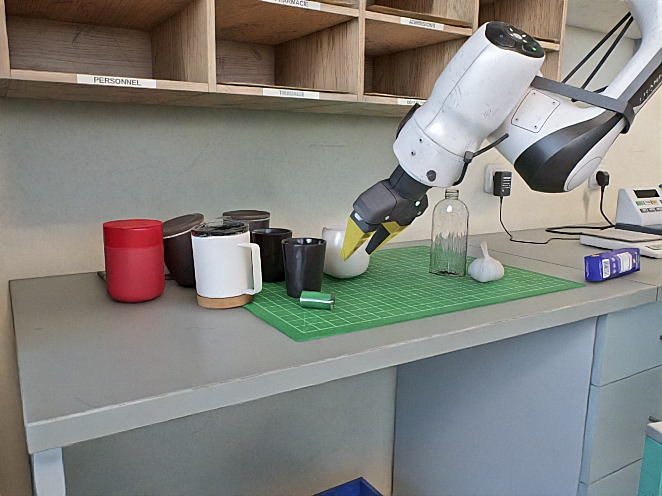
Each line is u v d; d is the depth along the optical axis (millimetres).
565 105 606
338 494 1303
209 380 573
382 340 700
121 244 816
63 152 1002
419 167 623
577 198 1827
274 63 1180
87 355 635
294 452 1389
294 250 850
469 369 1271
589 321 998
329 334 712
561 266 1163
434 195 1492
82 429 503
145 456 1182
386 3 1249
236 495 1319
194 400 557
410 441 1487
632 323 1018
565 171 595
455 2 1067
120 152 1053
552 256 1270
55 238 1019
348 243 714
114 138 1044
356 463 1505
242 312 808
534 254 1291
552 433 1087
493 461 1230
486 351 1221
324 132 1281
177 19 890
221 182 1170
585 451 1029
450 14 1082
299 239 913
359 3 899
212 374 588
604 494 1069
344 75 954
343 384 1435
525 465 1153
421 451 1450
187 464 1237
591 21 1601
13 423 1033
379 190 663
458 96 575
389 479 1583
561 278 1039
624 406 1053
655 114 1988
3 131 948
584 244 1440
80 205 1032
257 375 591
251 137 1188
